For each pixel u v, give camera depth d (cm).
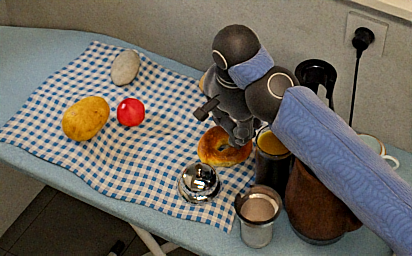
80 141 157.1
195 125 161.1
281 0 163.0
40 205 249.3
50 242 240.1
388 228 121.2
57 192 253.1
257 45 128.7
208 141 155.8
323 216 136.5
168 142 157.7
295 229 142.6
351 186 122.1
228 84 133.5
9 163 153.5
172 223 144.8
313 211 136.2
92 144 156.6
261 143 142.8
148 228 145.0
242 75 126.4
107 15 190.7
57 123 160.0
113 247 237.2
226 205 148.0
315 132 123.1
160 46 189.0
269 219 135.9
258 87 125.4
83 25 197.2
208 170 148.2
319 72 148.4
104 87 167.8
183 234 143.3
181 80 170.3
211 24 176.6
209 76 139.4
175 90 168.2
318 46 166.4
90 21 195.0
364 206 121.7
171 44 186.8
